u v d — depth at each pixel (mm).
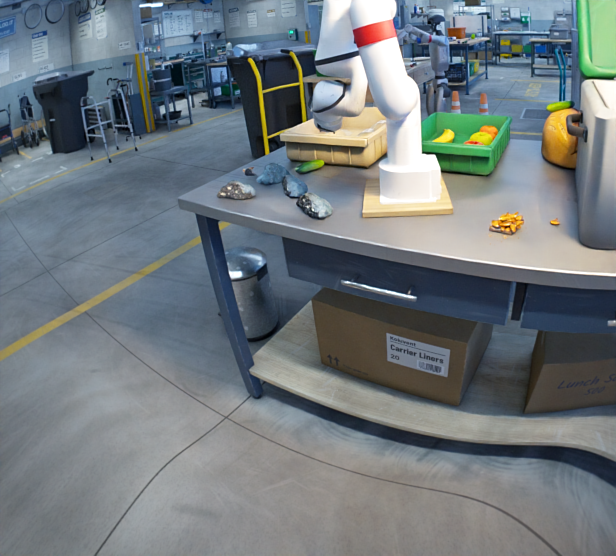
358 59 928
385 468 952
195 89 7486
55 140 4943
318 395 1143
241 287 1573
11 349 1252
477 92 7009
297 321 1529
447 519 710
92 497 789
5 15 4887
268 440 1093
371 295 878
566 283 639
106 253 2374
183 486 803
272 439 1100
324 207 935
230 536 700
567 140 1062
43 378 1125
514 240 765
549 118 1169
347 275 895
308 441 1100
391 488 846
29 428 956
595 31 1012
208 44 10020
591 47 1013
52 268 2080
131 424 1013
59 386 1100
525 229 800
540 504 716
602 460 786
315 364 1290
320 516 741
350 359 1207
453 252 750
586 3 1006
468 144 1094
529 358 1187
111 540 724
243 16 10085
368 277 868
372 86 827
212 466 904
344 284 847
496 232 804
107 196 3373
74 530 751
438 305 802
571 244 716
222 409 1232
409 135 931
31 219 2784
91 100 6551
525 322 717
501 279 699
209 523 723
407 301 836
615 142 624
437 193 946
